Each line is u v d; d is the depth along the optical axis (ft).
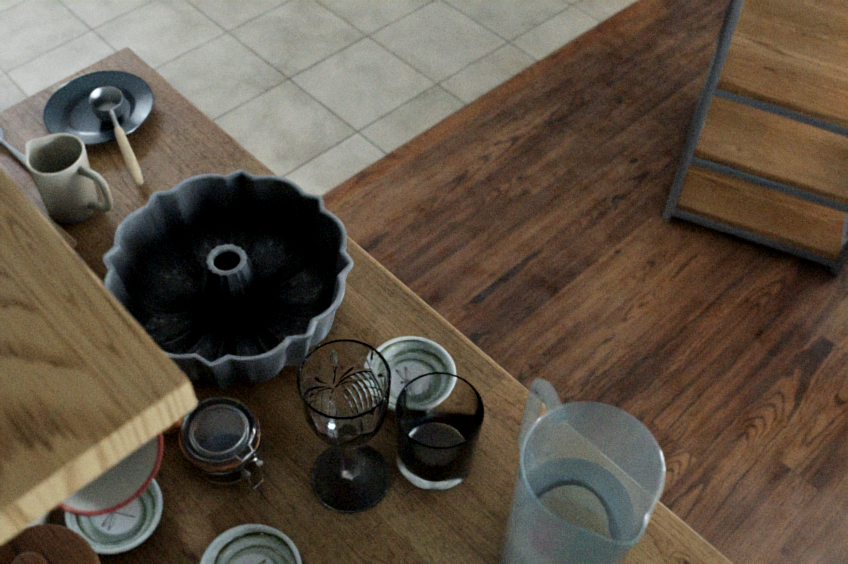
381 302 3.535
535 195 8.038
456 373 3.349
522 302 7.312
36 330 1.548
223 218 3.600
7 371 1.494
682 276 7.535
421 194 7.995
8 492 1.359
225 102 8.648
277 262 3.605
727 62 6.842
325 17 9.518
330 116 8.571
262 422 3.193
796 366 7.014
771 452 6.537
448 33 9.418
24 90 8.688
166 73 8.889
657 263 7.612
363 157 8.251
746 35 7.071
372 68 9.024
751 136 7.400
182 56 9.057
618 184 8.162
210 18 9.457
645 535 2.978
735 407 6.769
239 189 3.533
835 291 7.495
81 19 9.408
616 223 7.871
